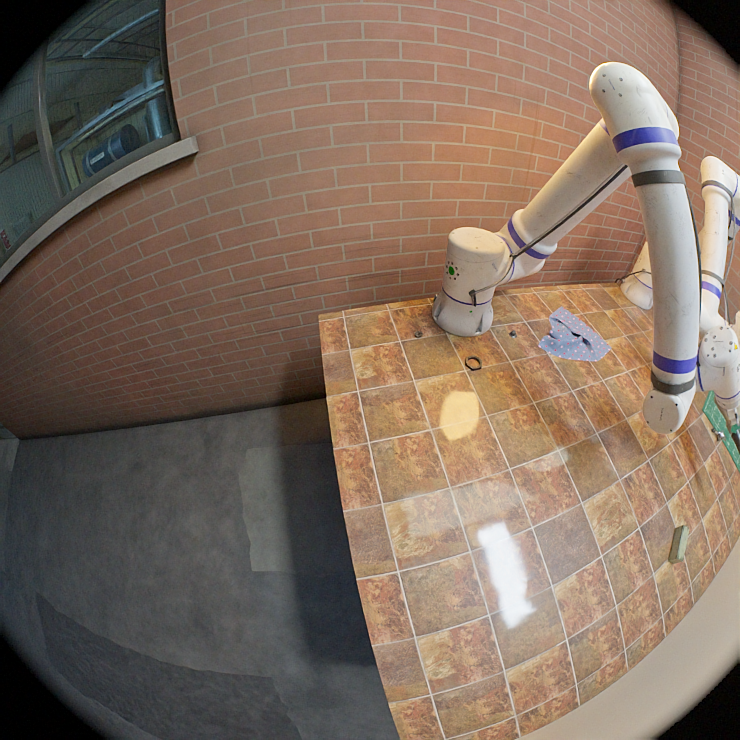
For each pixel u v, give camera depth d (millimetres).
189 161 636
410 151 795
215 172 698
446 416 687
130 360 1159
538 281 1360
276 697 625
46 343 858
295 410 1698
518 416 676
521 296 992
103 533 1047
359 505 555
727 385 278
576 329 875
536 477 569
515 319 909
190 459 1466
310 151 737
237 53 409
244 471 1438
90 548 946
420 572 460
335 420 688
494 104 669
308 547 1188
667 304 304
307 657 810
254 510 1298
